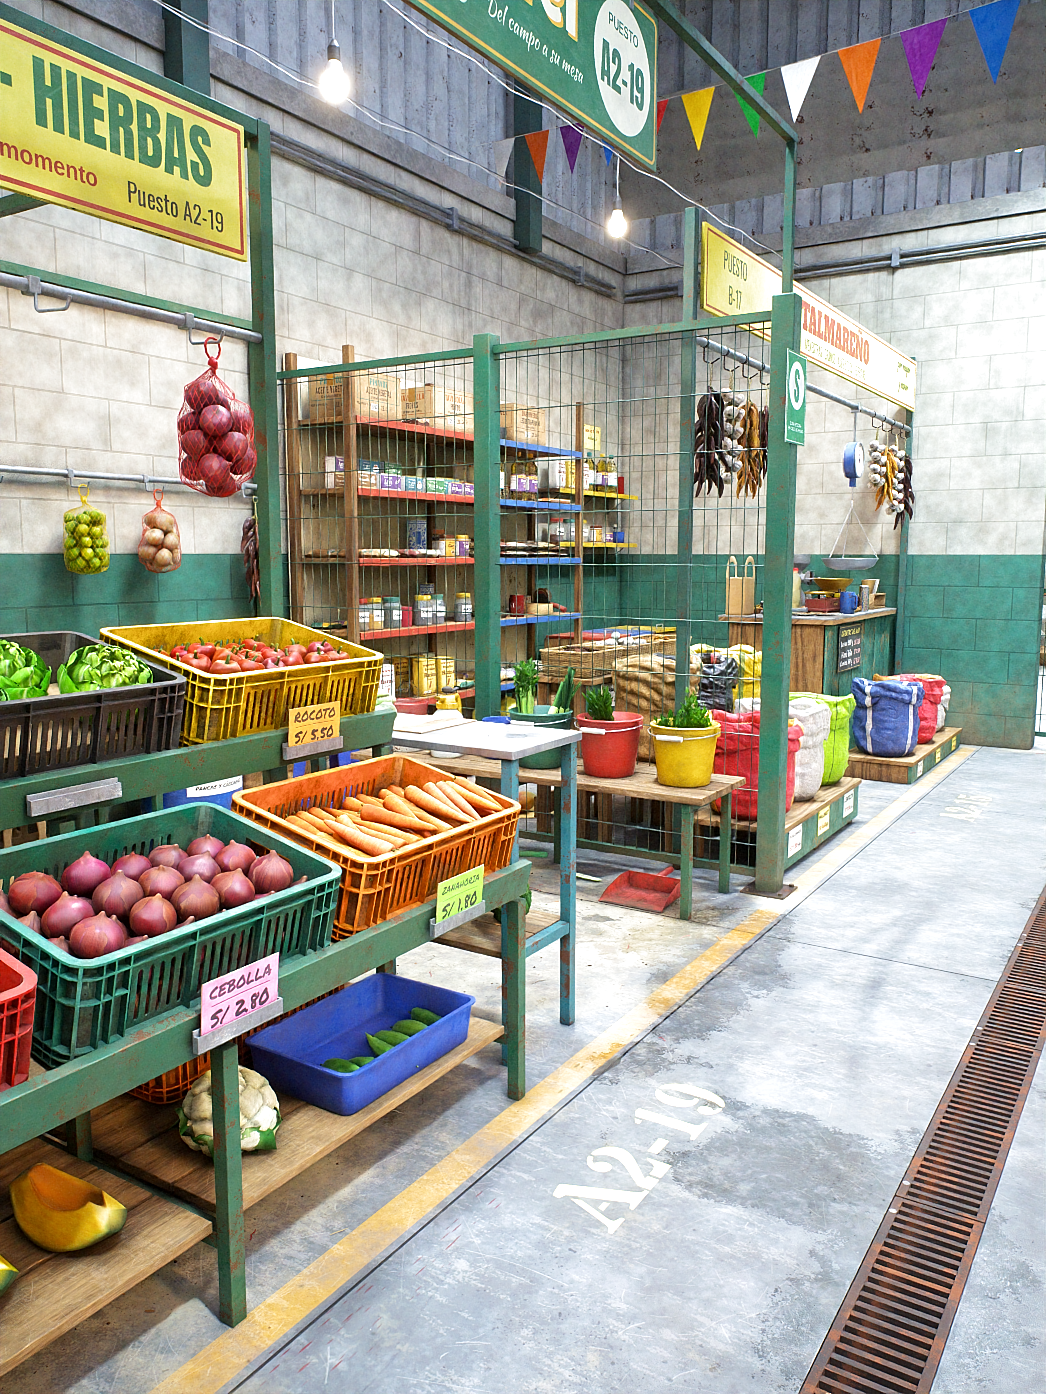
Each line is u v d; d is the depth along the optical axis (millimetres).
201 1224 1653
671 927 3456
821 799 4387
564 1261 1823
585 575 7528
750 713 4239
